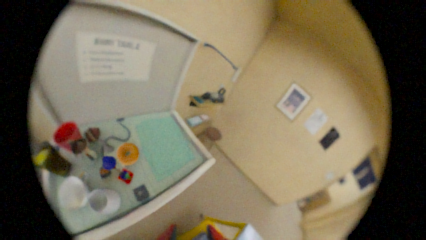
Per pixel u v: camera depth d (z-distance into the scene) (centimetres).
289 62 66.3
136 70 28.7
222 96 88.8
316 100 54.4
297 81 66.2
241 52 72.7
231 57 69.8
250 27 50.5
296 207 89.6
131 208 11.6
